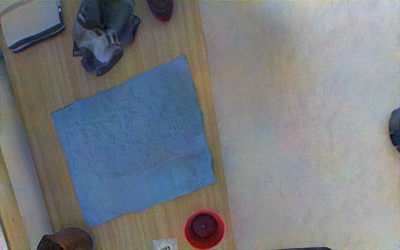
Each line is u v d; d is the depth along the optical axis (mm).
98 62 688
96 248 874
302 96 1252
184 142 712
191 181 733
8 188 741
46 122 819
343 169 1274
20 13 741
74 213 867
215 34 1293
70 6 719
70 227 820
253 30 1246
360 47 1152
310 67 1218
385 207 1262
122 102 737
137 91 720
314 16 1172
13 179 787
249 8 1231
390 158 1213
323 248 1297
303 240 1397
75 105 776
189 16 646
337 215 1326
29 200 842
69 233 765
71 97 778
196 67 668
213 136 694
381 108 1180
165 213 780
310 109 1255
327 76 1208
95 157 798
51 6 715
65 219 882
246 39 1262
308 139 1285
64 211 876
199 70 667
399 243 1280
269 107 1300
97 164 802
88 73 748
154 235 805
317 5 1160
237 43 1276
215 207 735
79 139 799
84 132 790
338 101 1218
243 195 1429
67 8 723
